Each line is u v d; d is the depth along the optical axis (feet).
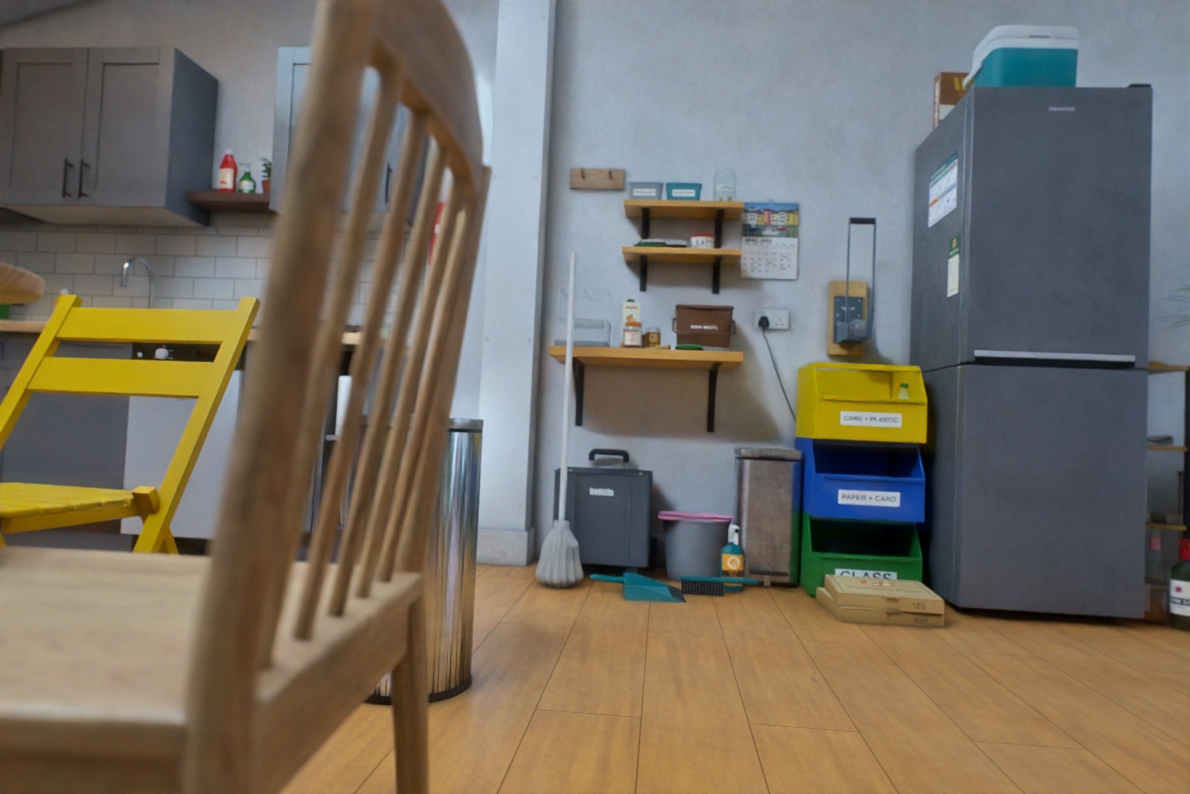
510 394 11.065
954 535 9.118
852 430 9.688
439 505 5.573
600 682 6.117
